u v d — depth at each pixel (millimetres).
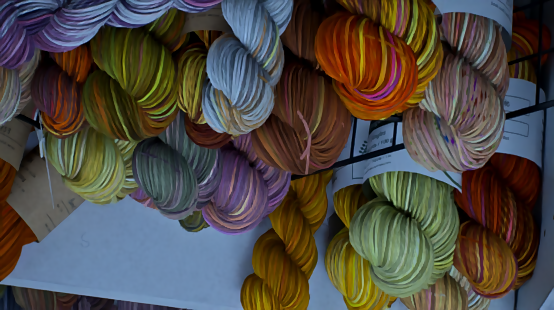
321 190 960
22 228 943
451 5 780
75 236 983
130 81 766
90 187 855
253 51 751
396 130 864
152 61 767
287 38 785
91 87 777
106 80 779
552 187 870
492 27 778
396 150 858
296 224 941
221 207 885
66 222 988
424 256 869
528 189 912
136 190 909
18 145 921
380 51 728
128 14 753
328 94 758
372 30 734
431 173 890
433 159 766
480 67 777
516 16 960
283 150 762
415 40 743
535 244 892
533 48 941
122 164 864
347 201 951
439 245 887
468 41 776
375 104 743
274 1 767
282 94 759
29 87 804
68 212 966
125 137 780
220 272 972
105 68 779
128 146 867
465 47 779
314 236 985
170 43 795
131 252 978
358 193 946
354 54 730
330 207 996
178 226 988
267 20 757
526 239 888
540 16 805
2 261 935
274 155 766
